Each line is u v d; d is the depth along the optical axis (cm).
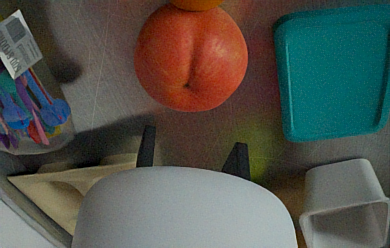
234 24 27.3
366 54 31.8
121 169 42.5
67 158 47.2
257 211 11.3
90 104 39.5
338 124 39.0
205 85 26.4
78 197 51.6
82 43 33.5
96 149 45.4
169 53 25.3
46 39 33.2
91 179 44.5
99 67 35.6
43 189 50.2
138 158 14.4
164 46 25.4
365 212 52.3
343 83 34.6
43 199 50.1
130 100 38.8
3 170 45.5
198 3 24.3
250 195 11.6
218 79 26.2
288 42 31.5
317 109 37.4
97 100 39.0
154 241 9.8
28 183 46.4
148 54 25.9
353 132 39.5
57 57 34.8
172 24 25.6
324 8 29.6
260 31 31.8
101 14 31.1
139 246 9.7
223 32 25.8
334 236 52.5
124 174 11.7
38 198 49.3
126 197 10.9
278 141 42.7
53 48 34.0
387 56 31.8
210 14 26.3
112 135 43.2
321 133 40.2
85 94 38.4
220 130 41.7
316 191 43.1
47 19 31.5
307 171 46.4
